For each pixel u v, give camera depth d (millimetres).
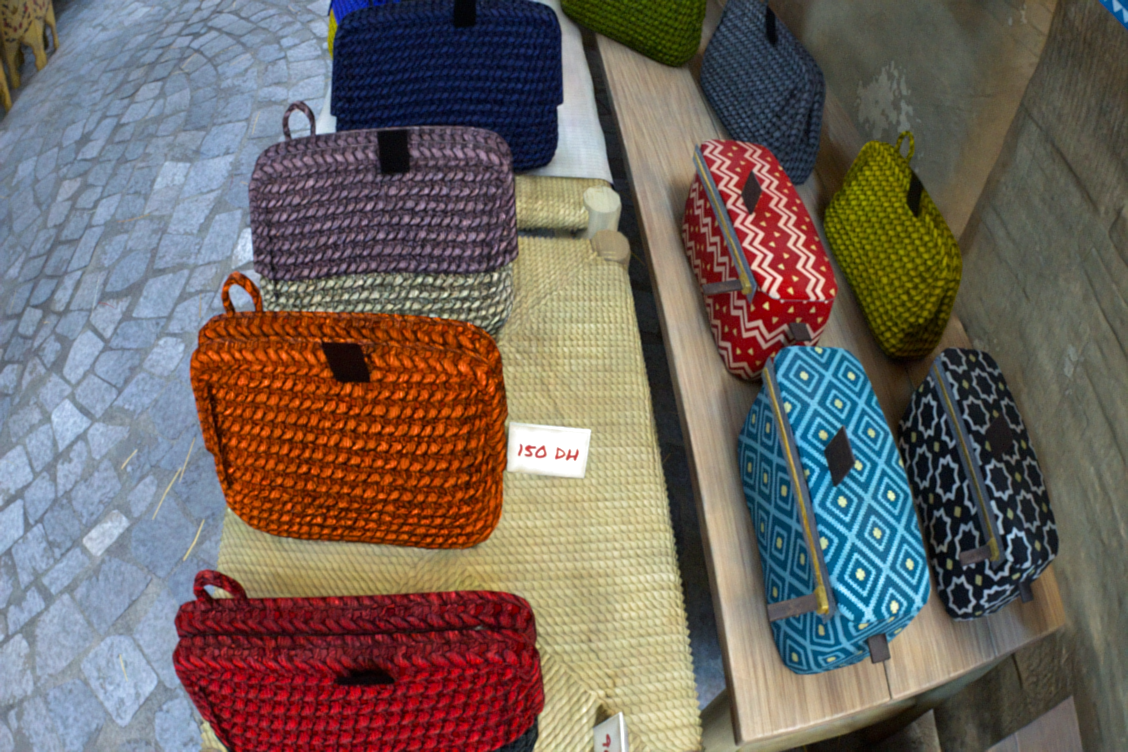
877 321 688
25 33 1663
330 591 482
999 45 658
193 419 1057
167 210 1359
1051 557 436
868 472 461
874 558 421
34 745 644
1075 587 605
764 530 524
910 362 704
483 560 518
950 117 800
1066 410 653
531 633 366
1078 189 599
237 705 308
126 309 1175
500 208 552
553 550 531
